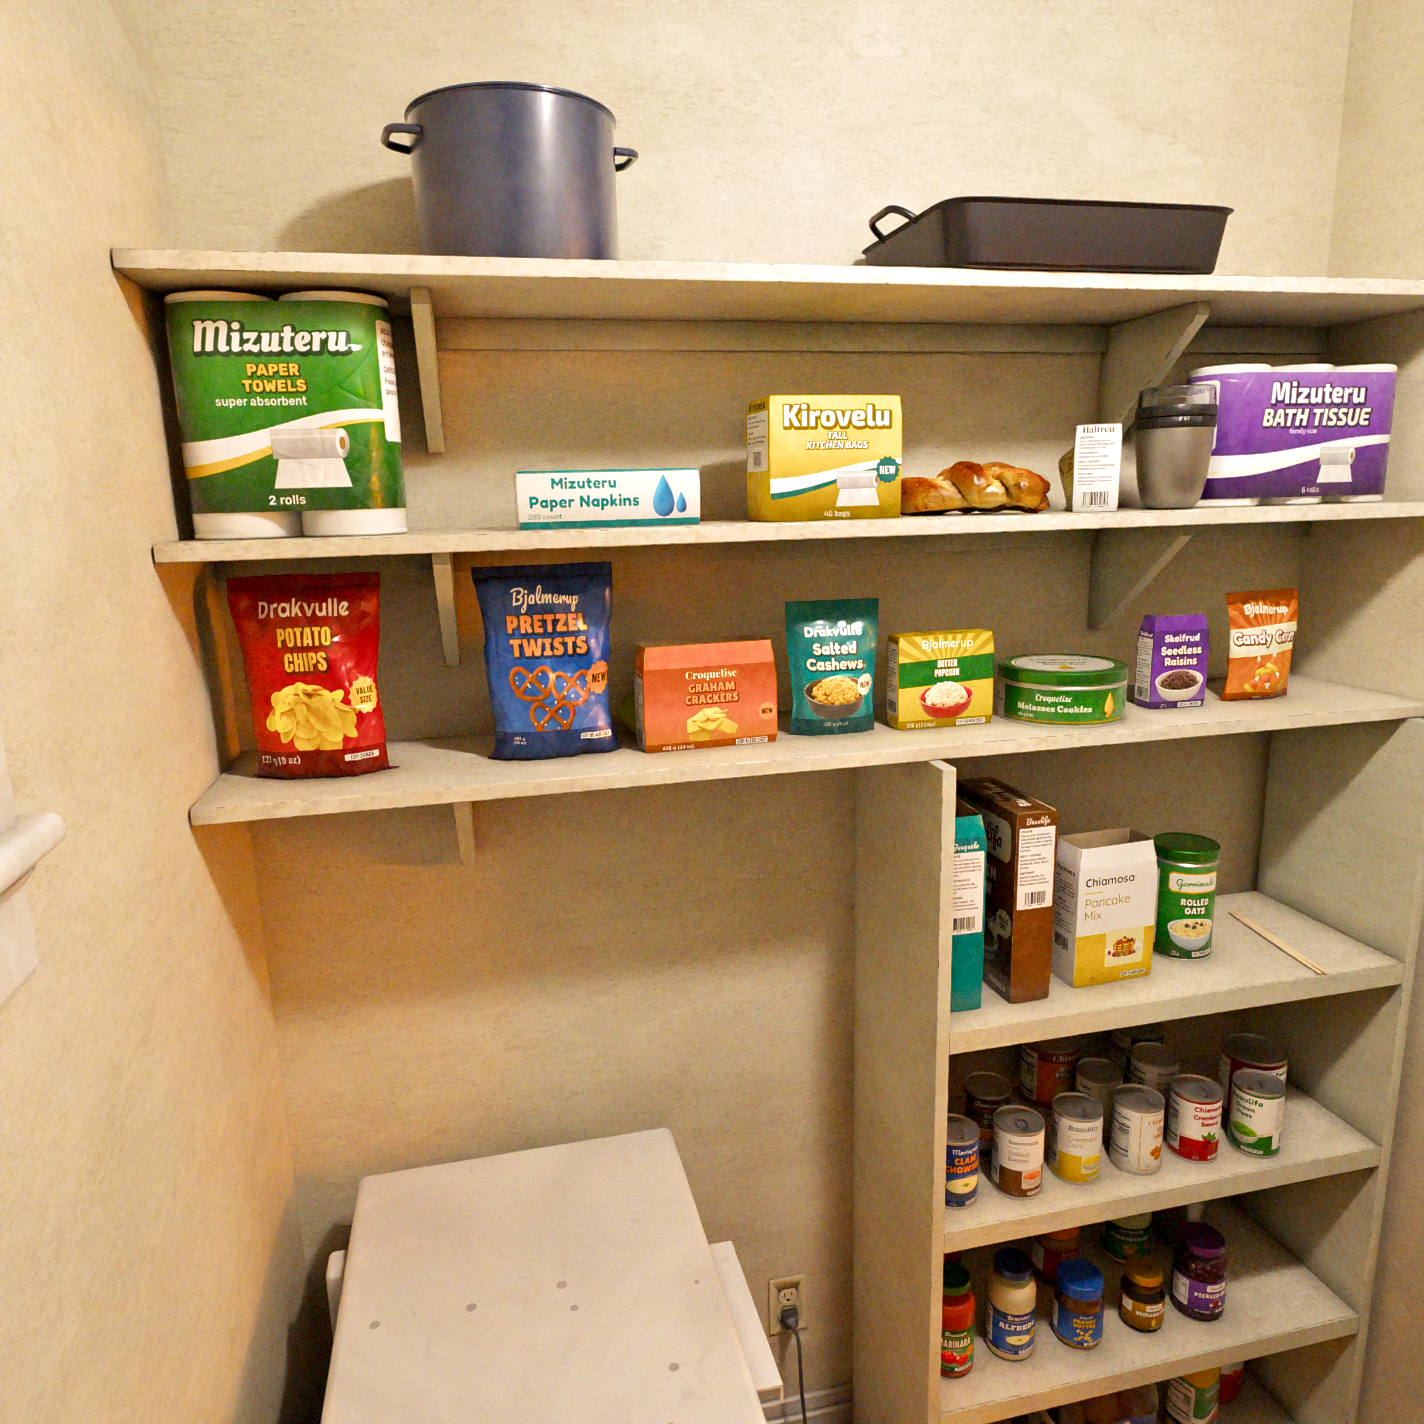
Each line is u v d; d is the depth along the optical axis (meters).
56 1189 0.767
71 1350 0.772
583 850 1.591
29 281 0.842
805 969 1.723
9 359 0.793
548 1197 1.475
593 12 1.360
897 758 1.359
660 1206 1.450
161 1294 0.972
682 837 1.624
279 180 1.316
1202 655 1.548
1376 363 1.606
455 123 1.124
